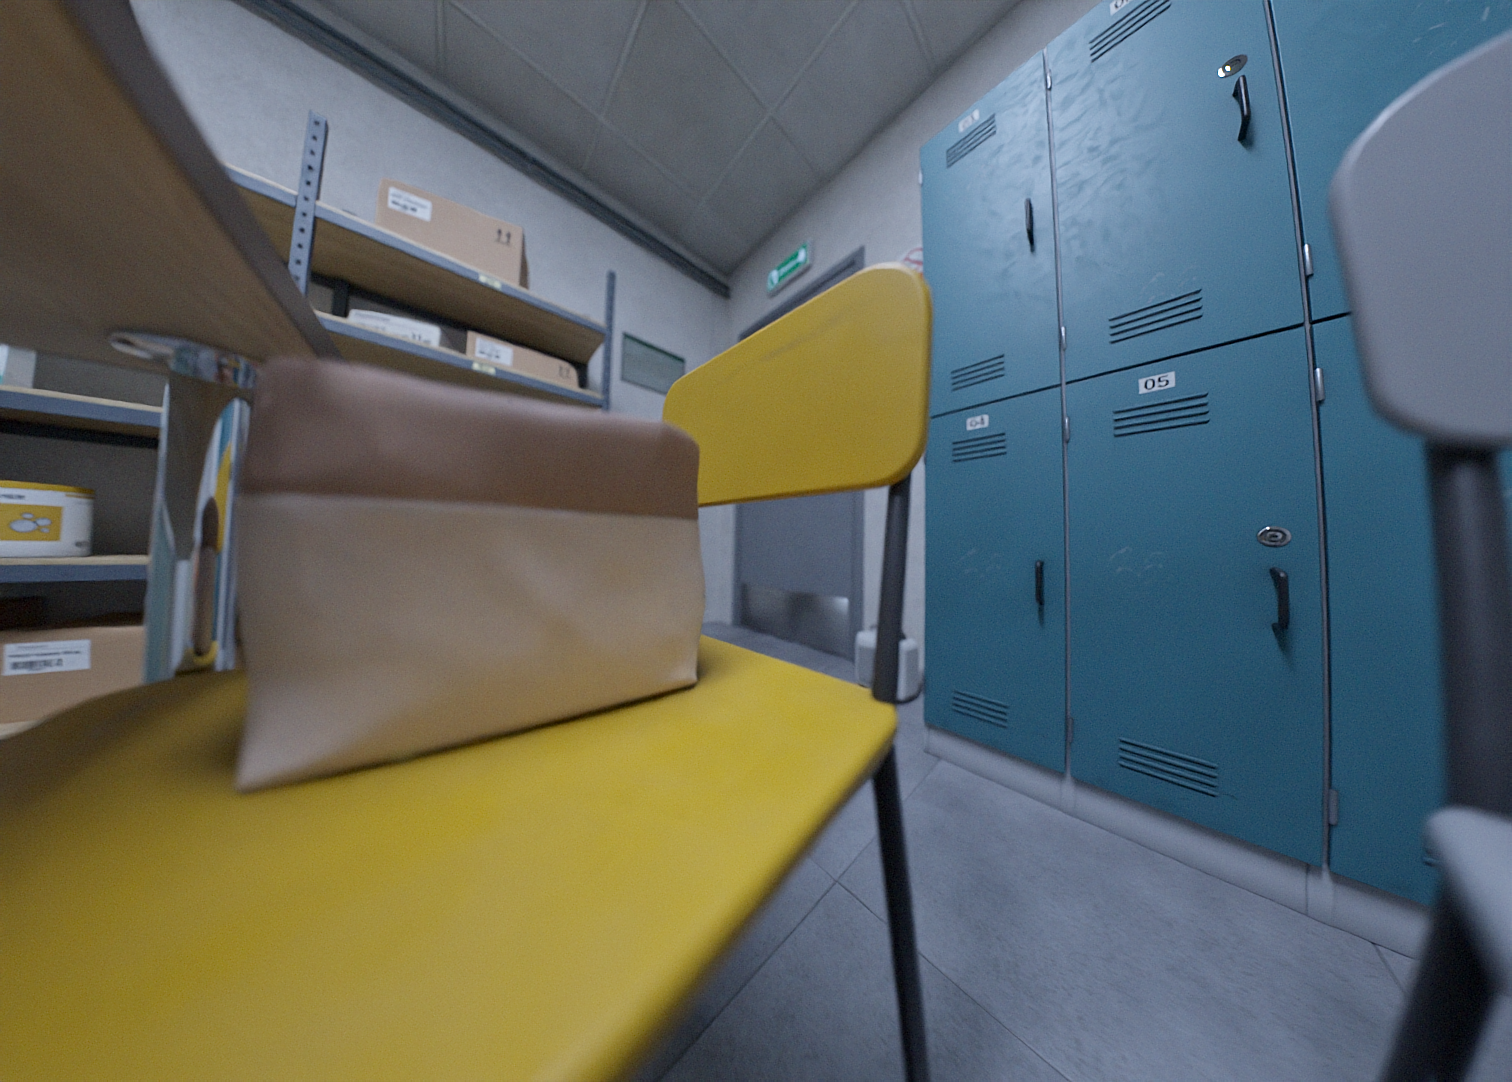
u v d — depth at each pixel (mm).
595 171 1822
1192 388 573
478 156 1534
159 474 236
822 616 1754
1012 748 744
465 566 163
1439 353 145
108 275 168
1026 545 744
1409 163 150
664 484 229
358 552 145
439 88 1437
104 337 223
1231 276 542
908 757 874
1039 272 742
